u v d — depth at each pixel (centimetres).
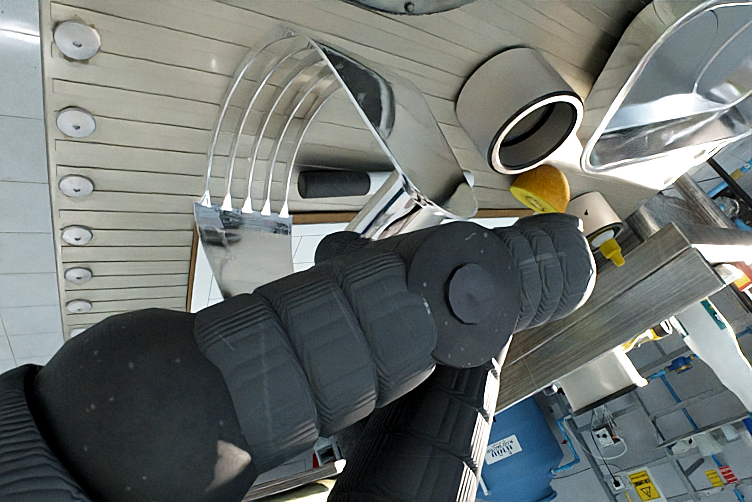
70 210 22.9
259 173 25.9
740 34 28.7
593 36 25.6
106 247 26.2
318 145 25.6
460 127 28.7
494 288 5.0
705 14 25.8
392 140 12.8
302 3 18.1
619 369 65.3
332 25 19.6
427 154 13.7
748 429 234.9
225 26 17.9
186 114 20.8
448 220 37.9
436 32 21.8
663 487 319.2
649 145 33.9
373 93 14.2
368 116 12.9
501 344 5.1
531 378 70.5
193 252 29.4
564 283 5.8
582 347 63.0
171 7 16.4
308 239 32.8
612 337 59.2
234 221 22.7
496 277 5.1
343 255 5.0
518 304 5.2
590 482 369.1
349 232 10.5
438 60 23.4
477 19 21.8
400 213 13.0
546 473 332.1
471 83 24.8
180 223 27.0
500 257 5.1
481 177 34.6
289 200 29.0
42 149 99.3
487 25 22.4
